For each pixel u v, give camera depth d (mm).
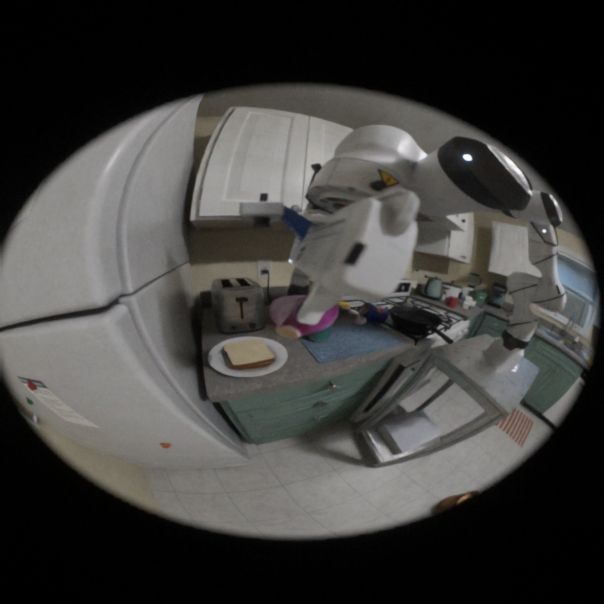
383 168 87
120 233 111
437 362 438
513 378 243
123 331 120
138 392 139
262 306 577
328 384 501
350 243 77
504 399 185
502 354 310
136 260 156
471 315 889
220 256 745
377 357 479
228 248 741
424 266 1371
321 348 514
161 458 261
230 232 704
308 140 309
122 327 119
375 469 511
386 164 85
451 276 1724
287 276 928
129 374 126
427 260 1352
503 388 224
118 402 131
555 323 499
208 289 800
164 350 227
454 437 251
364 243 74
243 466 559
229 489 349
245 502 254
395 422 719
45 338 62
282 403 485
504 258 959
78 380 95
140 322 168
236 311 535
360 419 885
